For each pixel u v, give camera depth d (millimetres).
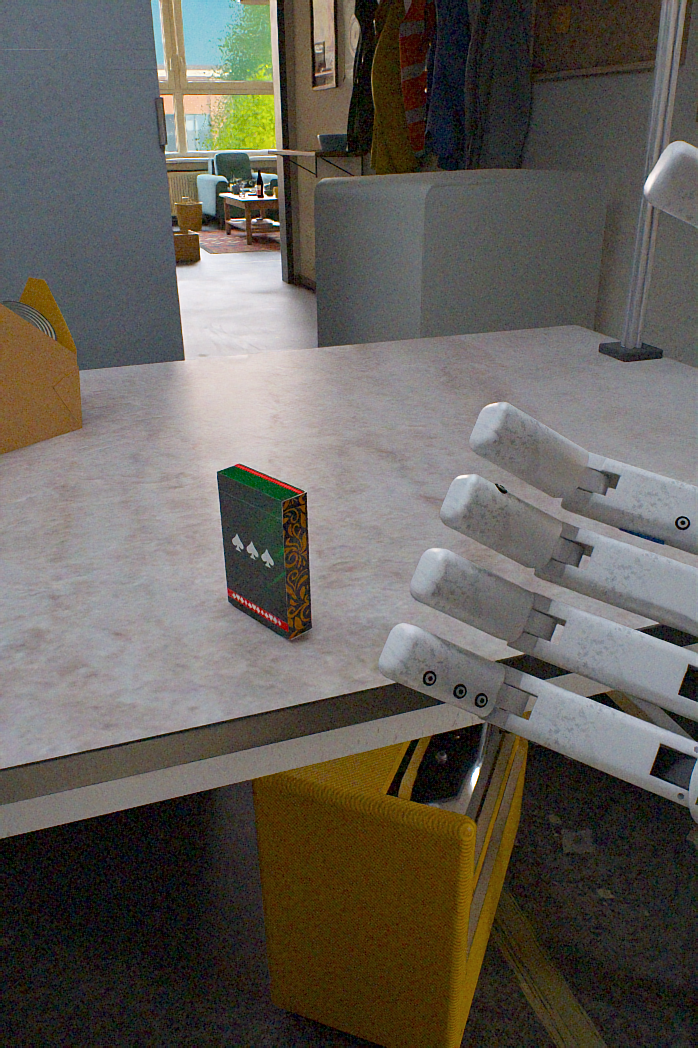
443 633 486
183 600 524
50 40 1028
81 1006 1000
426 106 3243
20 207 1094
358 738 465
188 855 1215
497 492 198
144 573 557
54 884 1168
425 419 848
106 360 1215
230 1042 958
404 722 471
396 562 567
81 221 1127
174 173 9756
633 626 490
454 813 768
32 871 1189
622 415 853
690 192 174
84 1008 997
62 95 1057
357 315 2071
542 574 208
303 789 806
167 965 1051
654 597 198
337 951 892
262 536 466
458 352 1104
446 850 766
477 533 197
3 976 1036
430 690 192
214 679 448
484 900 944
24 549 591
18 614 511
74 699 433
